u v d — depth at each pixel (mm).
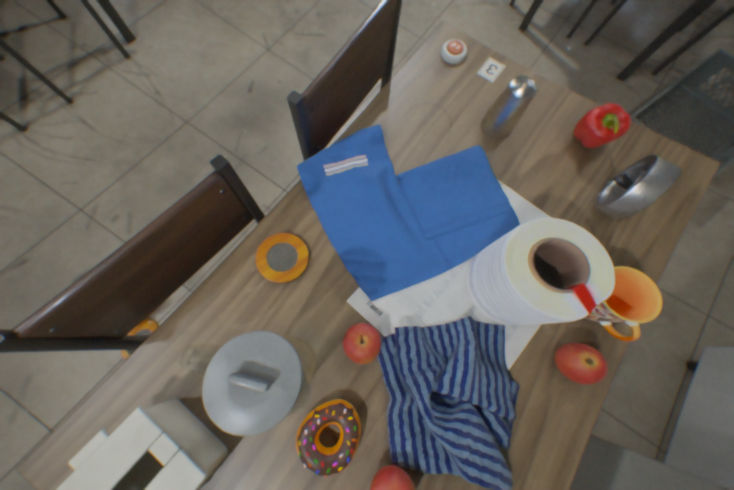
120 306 509
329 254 590
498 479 456
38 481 470
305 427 470
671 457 1096
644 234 635
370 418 509
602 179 669
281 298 560
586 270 448
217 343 532
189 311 546
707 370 1169
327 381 522
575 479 774
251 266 575
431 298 573
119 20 1529
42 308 415
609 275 450
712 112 1649
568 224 469
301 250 579
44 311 414
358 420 485
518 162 673
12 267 1259
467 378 488
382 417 511
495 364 533
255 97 1564
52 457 478
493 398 498
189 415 485
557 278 505
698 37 1534
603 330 573
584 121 648
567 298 434
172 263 538
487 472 451
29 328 409
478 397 489
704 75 1620
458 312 568
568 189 658
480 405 489
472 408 485
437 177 642
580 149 690
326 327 549
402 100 709
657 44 1524
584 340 566
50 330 435
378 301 567
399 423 500
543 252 507
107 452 404
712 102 1653
